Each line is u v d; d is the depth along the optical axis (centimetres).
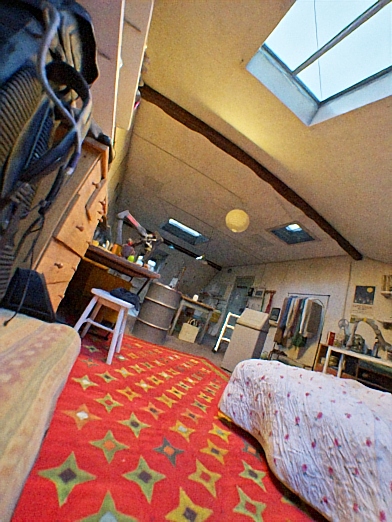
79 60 44.9
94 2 50.2
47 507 34.2
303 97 118.1
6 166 33.3
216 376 190.9
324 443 60.8
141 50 81.7
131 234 678.2
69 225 68.0
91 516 35.9
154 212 509.2
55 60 36.6
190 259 753.0
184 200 397.3
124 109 120.2
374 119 89.9
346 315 305.8
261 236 422.7
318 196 220.3
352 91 97.1
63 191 60.7
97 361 121.4
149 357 176.3
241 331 242.6
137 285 766.9
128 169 353.4
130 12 68.0
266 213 335.3
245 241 478.4
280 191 249.5
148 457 59.7
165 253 749.1
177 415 94.3
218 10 78.7
